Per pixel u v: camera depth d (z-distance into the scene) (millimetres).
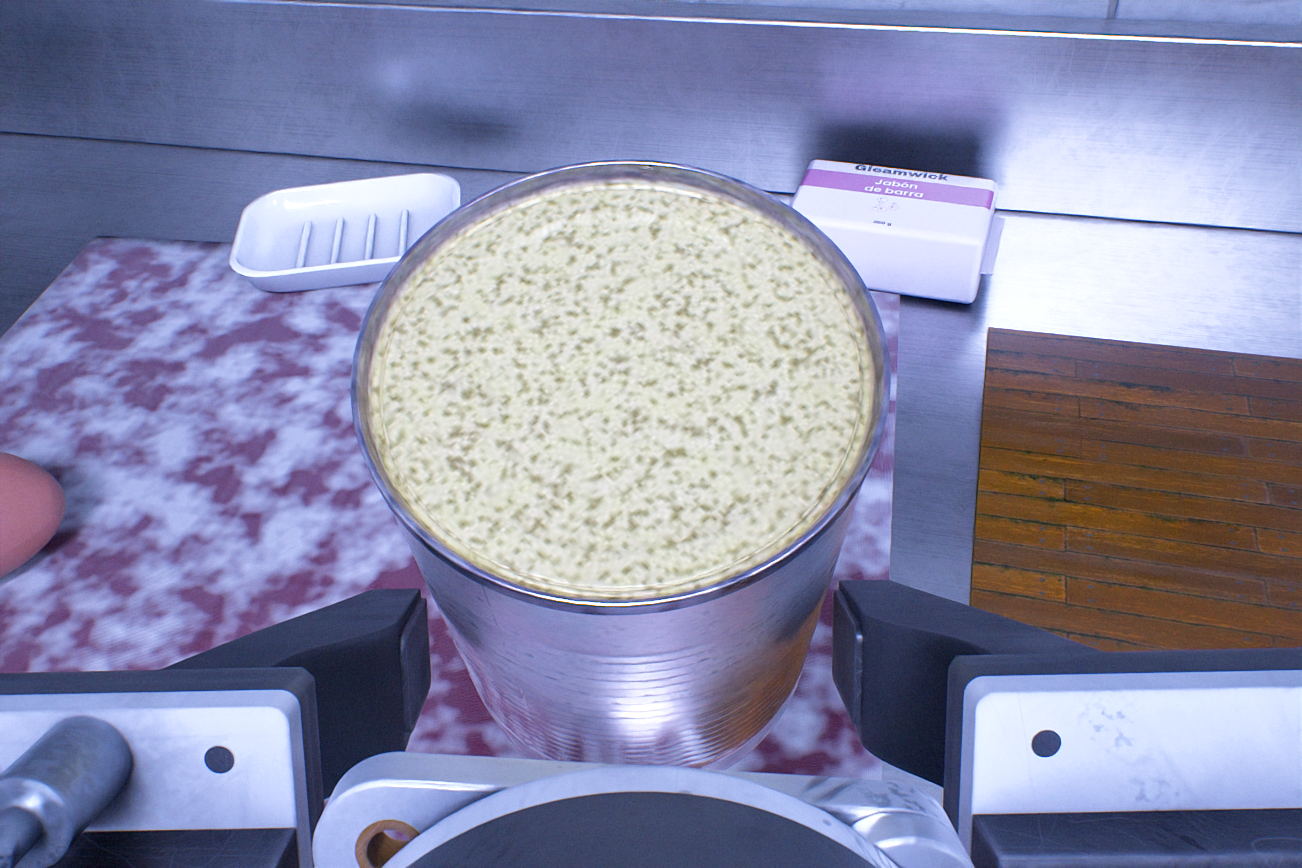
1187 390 488
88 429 525
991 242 551
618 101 616
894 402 498
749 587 145
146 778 112
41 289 614
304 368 546
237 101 684
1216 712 111
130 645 431
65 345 574
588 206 176
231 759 111
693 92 601
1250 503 439
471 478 153
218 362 555
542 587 145
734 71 587
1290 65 514
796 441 154
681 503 150
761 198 173
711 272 170
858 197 552
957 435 482
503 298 168
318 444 506
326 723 158
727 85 593
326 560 455
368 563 453
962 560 433
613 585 144
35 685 117
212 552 463
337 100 664
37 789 98
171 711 110
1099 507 443
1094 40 529
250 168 695
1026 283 555
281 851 109
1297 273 546
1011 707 111
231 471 497
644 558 146
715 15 572
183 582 452
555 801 83
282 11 633
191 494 489
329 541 463
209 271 613
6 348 575
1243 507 438
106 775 106
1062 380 498
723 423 156
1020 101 558
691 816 81
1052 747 112
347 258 603
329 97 664
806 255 171
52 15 676
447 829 86
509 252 173
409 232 617
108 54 685
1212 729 111
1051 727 111
